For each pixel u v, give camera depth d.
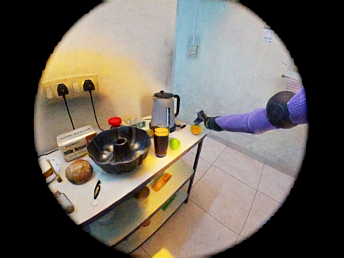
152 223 0.852
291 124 0.229
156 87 0.904
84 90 0.528
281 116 0.233
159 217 0.897
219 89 1.815
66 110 0.529
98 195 0.369
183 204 1.125
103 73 0.599
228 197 1.198
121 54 0.629
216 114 1.977
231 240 0.824
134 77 0.742
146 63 0.766
